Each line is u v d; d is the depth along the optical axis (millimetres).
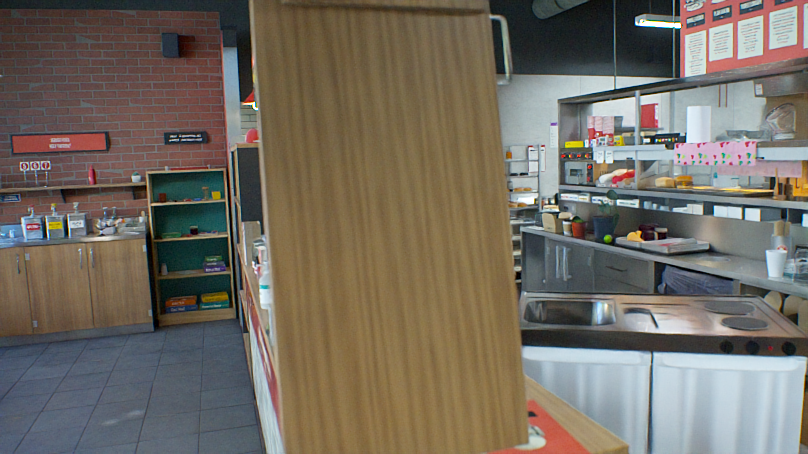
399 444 1087
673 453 2030
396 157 1125
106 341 5166
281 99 1069
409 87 1144
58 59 5376
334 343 1065
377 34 1132
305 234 1064
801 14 2849
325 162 1084
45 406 3764
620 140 4312
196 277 5949
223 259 5890
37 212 5453
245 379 4185
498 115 1196
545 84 6941
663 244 3628
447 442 1115
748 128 7970
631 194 4172
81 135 5488
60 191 5354
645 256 3533
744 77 3393
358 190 1099
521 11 6754
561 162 5023
